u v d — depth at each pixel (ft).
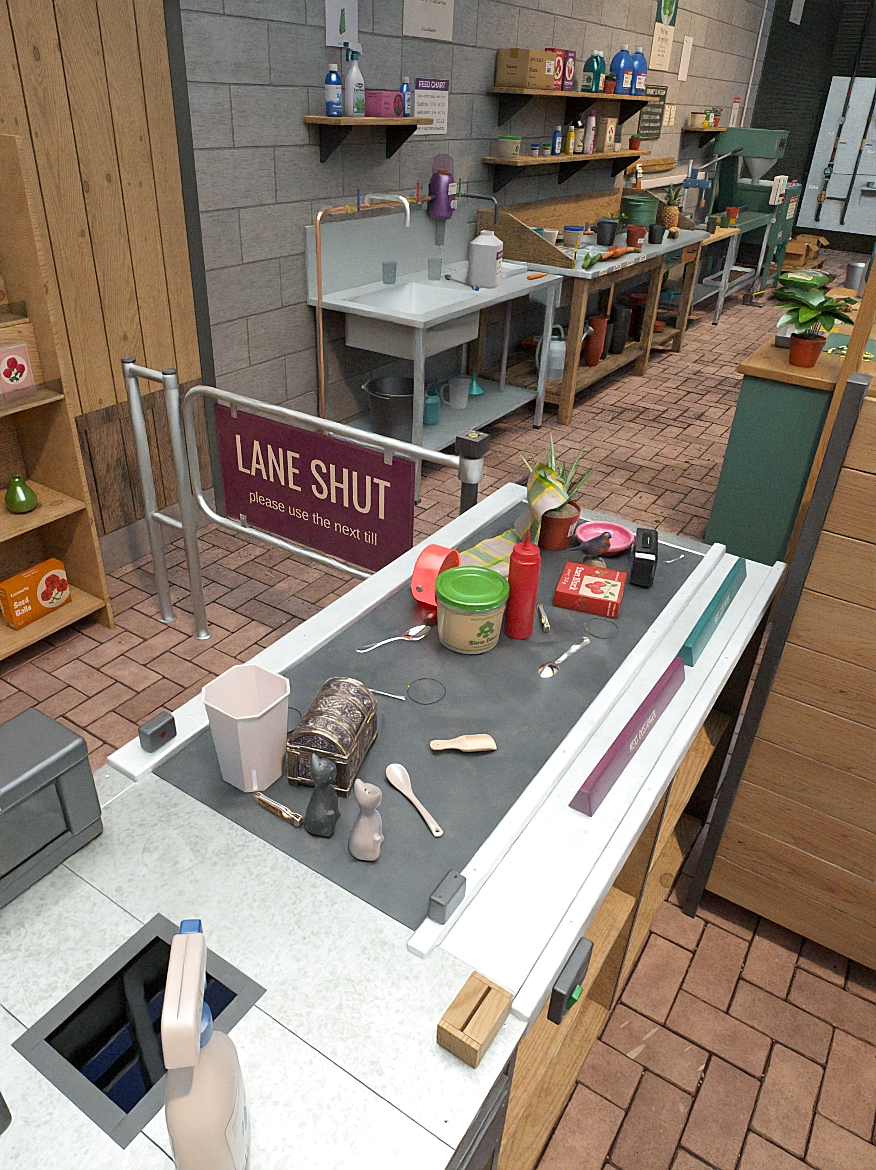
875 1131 5.180
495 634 4.618
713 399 17.875
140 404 8.373
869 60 34.244
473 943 3.082
